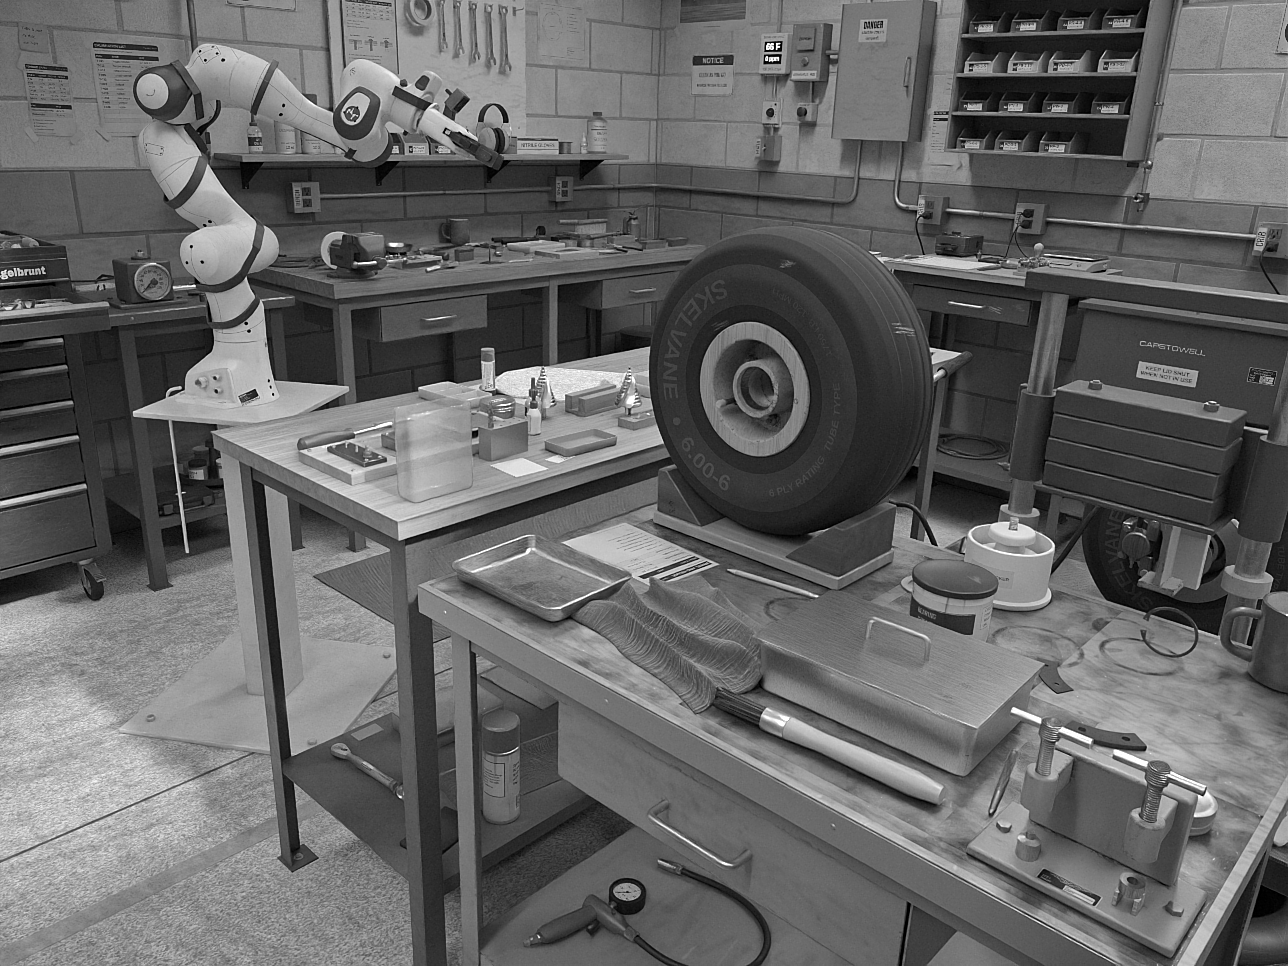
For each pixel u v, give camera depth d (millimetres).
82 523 2933
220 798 2182
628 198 4885
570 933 1574
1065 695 1148
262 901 1902
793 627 1139
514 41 4148
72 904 1881
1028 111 3532
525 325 4612
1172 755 1043
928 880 888
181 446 3592
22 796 2168
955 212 3954
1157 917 812
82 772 2252
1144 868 855
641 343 4849
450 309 3469
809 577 1407
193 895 1911
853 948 1023
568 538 1533
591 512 3817
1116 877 854
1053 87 3617
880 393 1277
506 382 2075
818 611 1179
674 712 1090
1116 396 1486
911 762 1018
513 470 1571
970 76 3629
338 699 2540
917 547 1541
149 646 2784
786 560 1429
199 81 2101
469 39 3992
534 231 4514
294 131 3482
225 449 1695
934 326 4144
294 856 2012
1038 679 1180
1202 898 835
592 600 1308
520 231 4457
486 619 1278
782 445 1393
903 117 3929
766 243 1345
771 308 1351
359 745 2005
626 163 4819
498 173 4293
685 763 1124
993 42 3725
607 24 4521
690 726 1066
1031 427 1606
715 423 1468
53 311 2387
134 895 1906
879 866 922
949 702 1000
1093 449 1508
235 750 2346
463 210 4211
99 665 2682
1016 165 3774
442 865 1641
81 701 2519
